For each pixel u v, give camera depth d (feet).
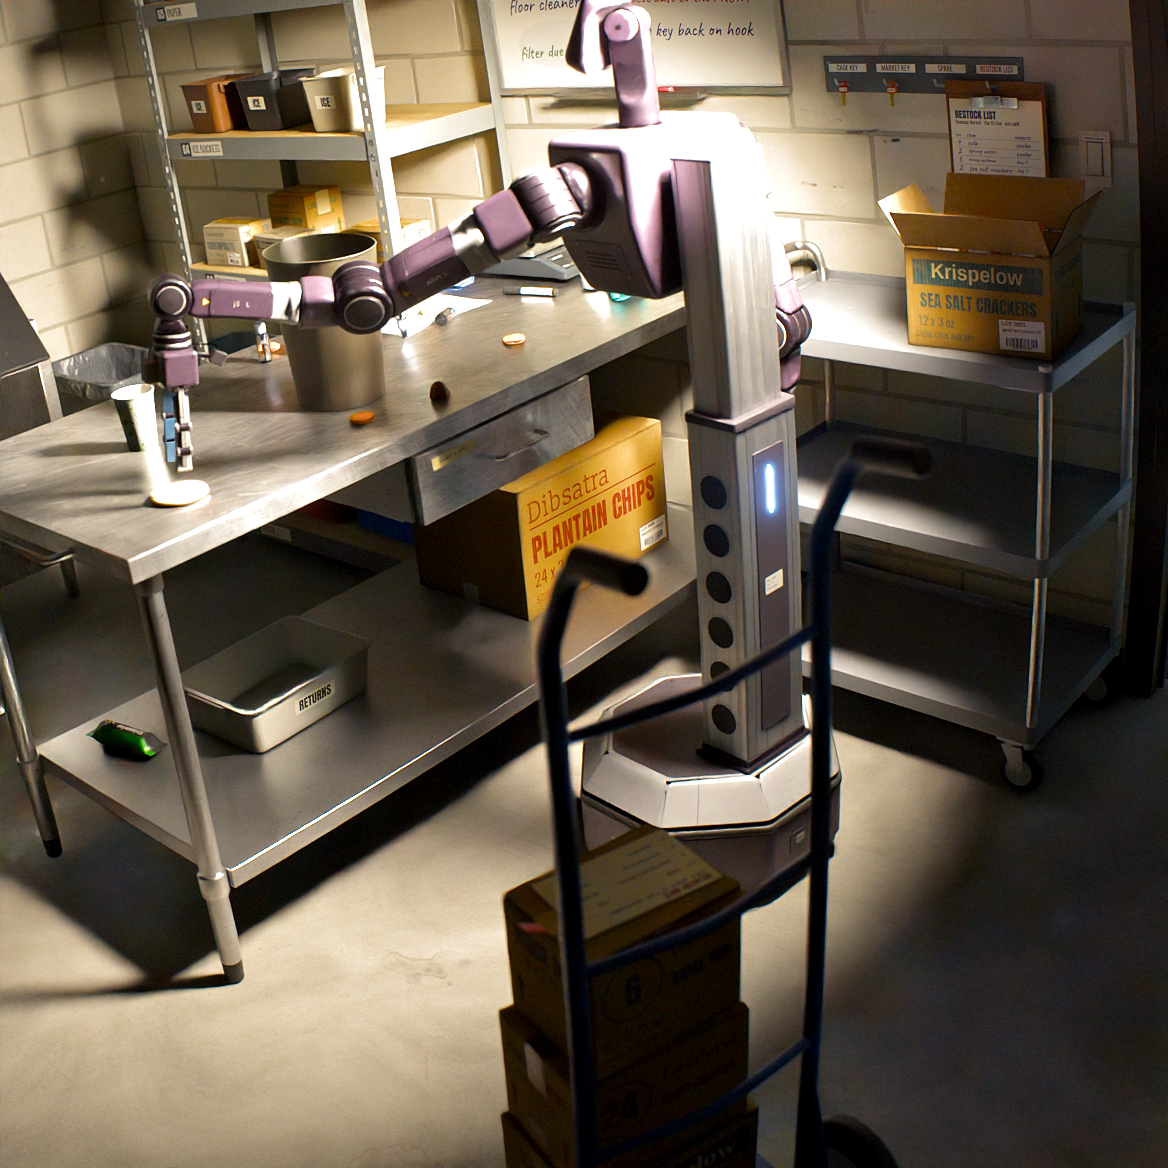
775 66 10.115
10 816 10.792
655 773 8.340
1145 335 8.438
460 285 11.382
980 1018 6.795
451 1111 7.150
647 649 11.447
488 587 10.805
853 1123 5.655
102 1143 7.351
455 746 9.295
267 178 15.370
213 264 14.159
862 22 9.463
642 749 8.609
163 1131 7.377
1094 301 8.522
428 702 9.732
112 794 9.321
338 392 8.994
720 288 7.345
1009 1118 6.080
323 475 8.110
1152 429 8.581
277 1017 8.147
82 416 9.925
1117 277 8.514
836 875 8.272
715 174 7.164
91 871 9.929
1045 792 8.457
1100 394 8.864
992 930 7.412
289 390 9.654
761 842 8.030
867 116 9.691
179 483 8.243
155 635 7.763
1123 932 7.043
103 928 9.269
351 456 8.262
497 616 10.729
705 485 7.811
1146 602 8.945
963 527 8.678
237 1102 7.510
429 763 9.169
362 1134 7.111
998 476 9.261
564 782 4.634
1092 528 8.269
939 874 8.013
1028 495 8.889
